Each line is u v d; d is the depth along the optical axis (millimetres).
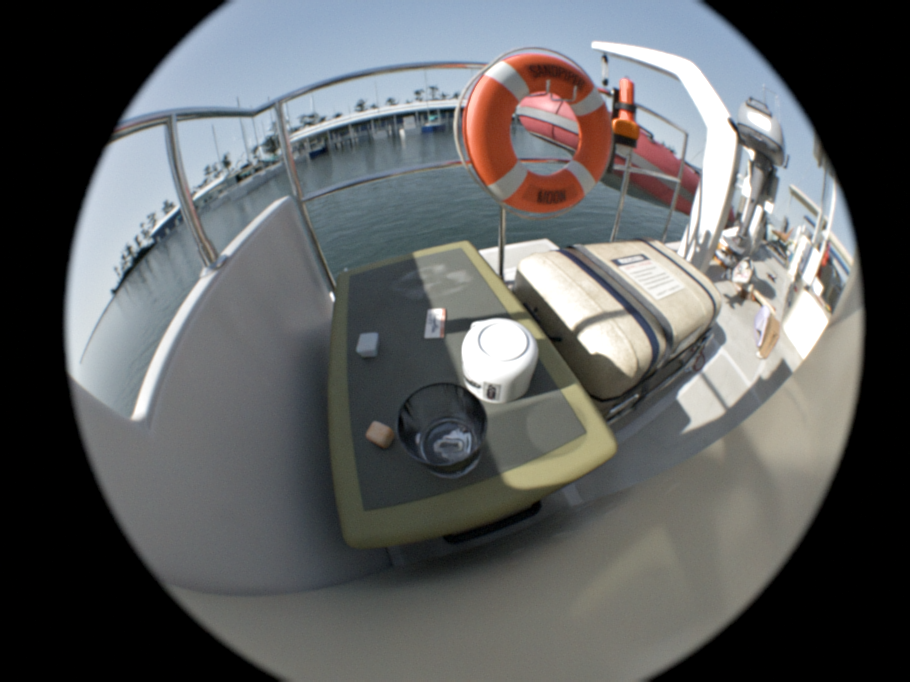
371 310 476
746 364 707
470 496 241
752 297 1033
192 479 97
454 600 108
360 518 217
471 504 234
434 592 139
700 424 592
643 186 1252
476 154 518
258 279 347
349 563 280
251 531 137
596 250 706
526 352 296
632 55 670
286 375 385
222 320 230
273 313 388
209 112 136
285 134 379
